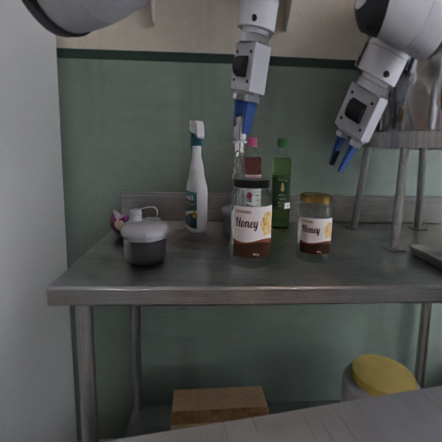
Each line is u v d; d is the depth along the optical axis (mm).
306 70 1093
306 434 447
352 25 1082
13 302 788
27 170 847
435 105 773
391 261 752
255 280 627
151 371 1209
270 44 1075
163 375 1214
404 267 714
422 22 558
